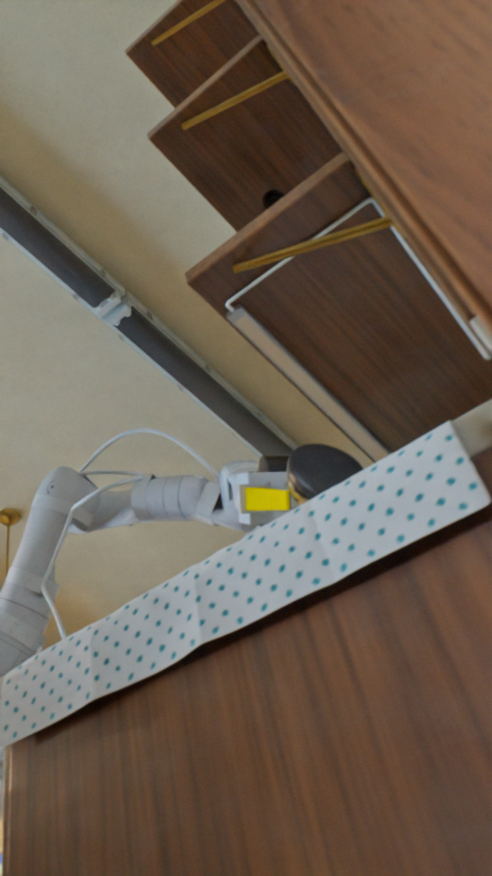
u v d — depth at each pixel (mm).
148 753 556
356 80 552
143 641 610
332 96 562
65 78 2458
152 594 634
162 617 610
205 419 3297
